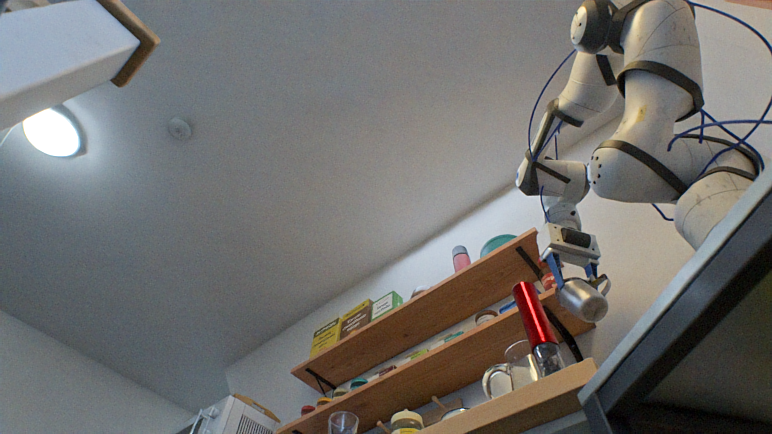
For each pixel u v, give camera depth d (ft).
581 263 3.451
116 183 7.315
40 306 9.115
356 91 6.300
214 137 6.780
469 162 6.912
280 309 8.974
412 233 7.754
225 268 8.358
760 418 1.652
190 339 9.602
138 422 10.145
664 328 1.325
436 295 5.485
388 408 5.265
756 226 1.098
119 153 6.986
